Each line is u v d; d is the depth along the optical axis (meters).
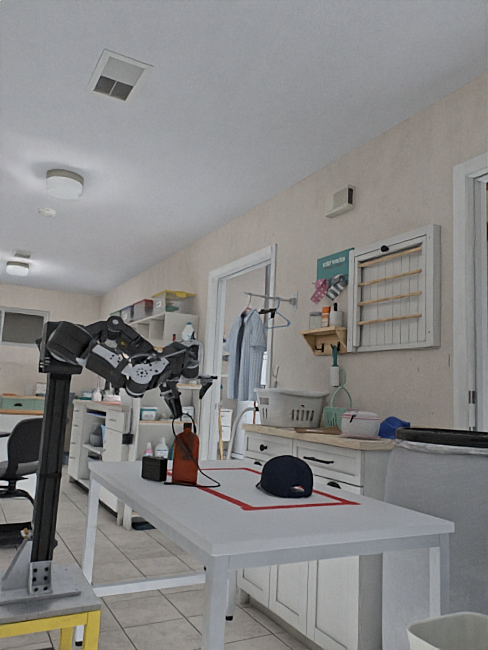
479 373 2.129
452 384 2.175
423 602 1.562
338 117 2.603
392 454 1.807
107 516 4.359
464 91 2.294
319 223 3.140
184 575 2.410
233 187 3.540
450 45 2.051
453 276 2.214
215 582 1.136
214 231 4.498
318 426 2.740
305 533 1.257
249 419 4.729
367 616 1.928
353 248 2.821
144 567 3.150
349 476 2.029
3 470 3.375
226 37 2.067
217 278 4.426
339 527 1.335
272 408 2.638
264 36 2.050
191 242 4.881
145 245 5.063
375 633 1.938
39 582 1.489
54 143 3.042
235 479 2.007
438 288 2.273
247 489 1.806
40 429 3.441
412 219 2.477
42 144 3.063
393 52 2.106
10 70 2.363
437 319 2.252
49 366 1.519
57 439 1.552
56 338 1.434
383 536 1.347
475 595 1.497
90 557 2.211
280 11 1.915
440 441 1.628
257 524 1.320
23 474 3.480
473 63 2.151
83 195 3.836
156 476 1.869
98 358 1.441
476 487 1.546
